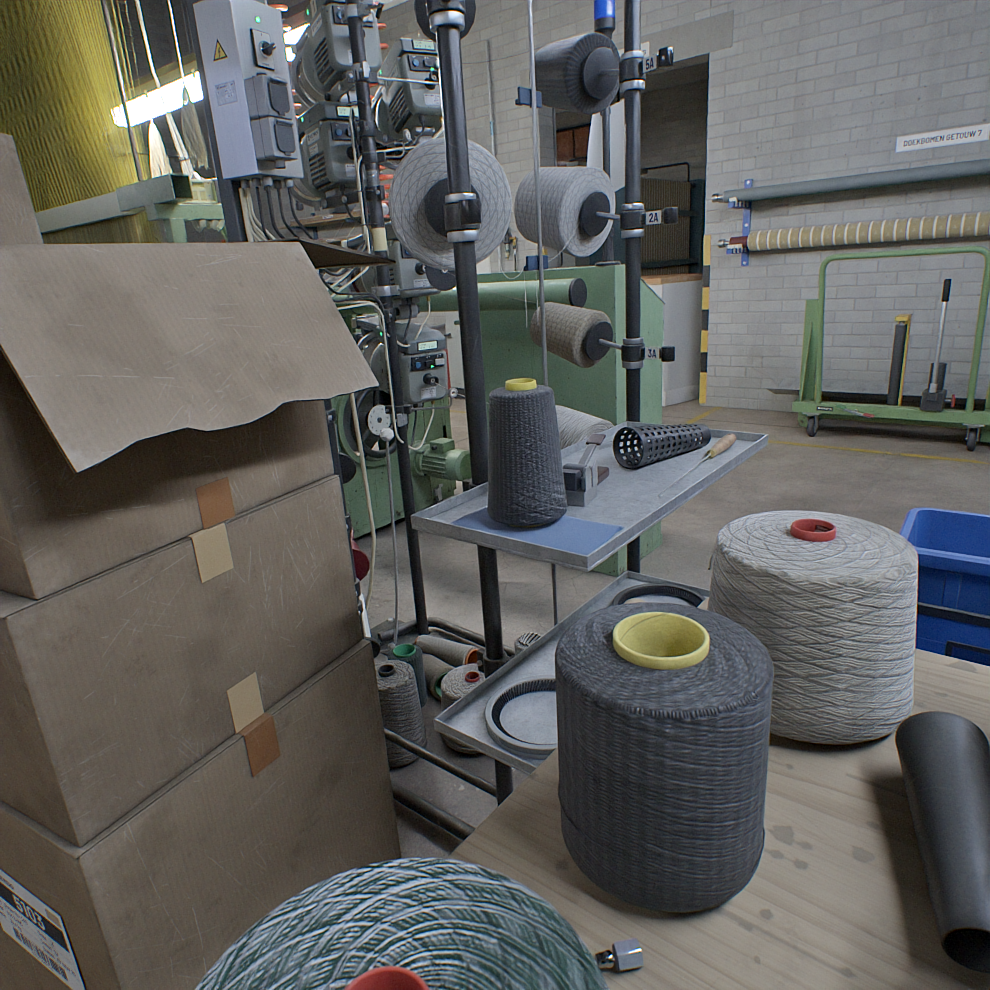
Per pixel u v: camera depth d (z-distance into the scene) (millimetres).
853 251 4249
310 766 1020
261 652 929
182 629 819
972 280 3925
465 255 930
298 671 995
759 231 4452
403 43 1835
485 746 895
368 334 2211
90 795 739
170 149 7815
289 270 884
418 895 283
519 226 1455
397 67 1866
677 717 382
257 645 922
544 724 945
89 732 731
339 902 283
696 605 1218
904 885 449
